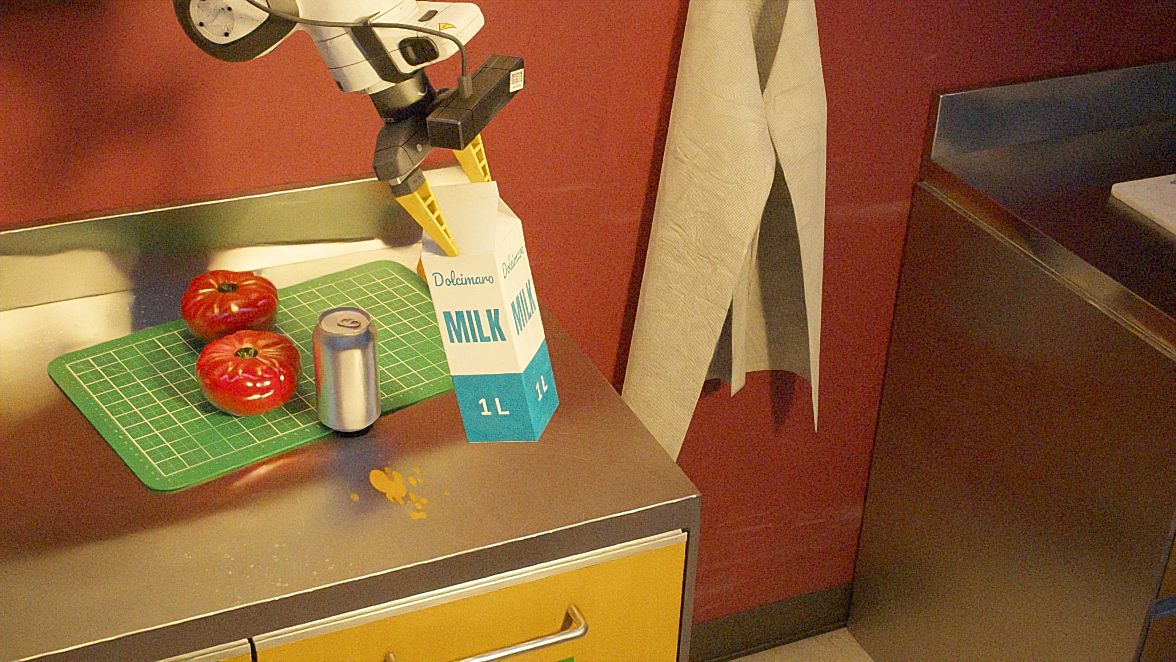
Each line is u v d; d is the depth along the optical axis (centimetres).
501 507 147.8
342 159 188.3
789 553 257.2
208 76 176.3
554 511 147.5
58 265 177.4
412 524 145.0
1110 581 202.5
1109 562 202.0
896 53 215.5
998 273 212.7
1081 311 198.2
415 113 123.7
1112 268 195.8
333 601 138.1
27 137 171.2
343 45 119.4
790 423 242.4
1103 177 220.6
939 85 221.5
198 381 156.8
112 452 153.6
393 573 139.4
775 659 263.9
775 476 246.8
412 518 145.8
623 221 210.2
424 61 118.7
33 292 177.7
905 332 236.7
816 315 213.9
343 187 187.5
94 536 141.9
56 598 134.3
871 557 258.5
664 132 205.9
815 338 215.6
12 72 167.1
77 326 174.8
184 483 148.9
